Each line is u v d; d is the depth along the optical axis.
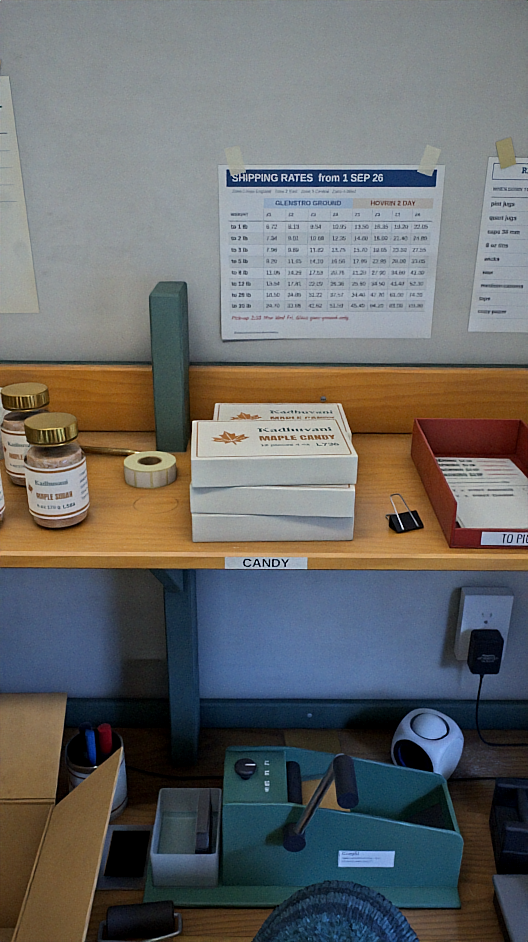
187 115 0.938
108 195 0.973
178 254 1.002
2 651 1.244
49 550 0.759
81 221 0.985
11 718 0.916
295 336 1.042
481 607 1.183
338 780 0.850
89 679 1.266
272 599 1.207
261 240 0.994
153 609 1.214
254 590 1.200
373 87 0.926
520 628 1.229
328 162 0.959
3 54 0.911
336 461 0.751
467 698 1.283
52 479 0.769
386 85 0.925
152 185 0.969
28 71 0.919
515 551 0.765
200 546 0.769
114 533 0.792
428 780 1.053
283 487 0.754
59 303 1.026
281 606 1.212
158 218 0.984
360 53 0.912
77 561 0.758
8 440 0.868
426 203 0.977
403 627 1.228
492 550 0.766
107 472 0.934
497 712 1.272
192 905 0.976
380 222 0.986
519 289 1.019
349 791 0.831
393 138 0.948
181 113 0.937
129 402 1.041
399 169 0.962
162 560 0.758
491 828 1.081
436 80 0.923
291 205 0.978
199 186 0.969
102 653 1.246
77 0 0.890
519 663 1.256
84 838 0.756
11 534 0.788
